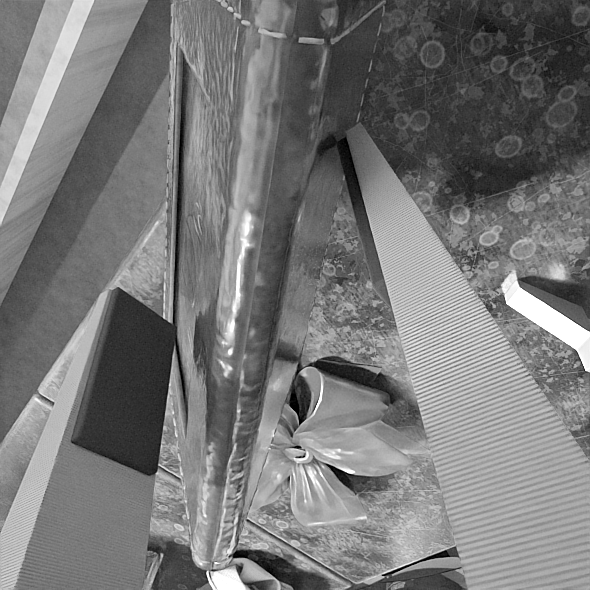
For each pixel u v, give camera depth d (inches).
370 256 2.21
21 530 2.52
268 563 13.62
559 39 5.55
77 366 3.26
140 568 2.87
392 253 2.07
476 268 7.35
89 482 2.84
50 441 2.89
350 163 2.74
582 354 6.83
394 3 5.65
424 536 11.50
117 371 3.30
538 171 6.40
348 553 12.55
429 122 6.31
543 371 8.18
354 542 12.20
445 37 5.75
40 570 2.41
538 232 6.86
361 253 7.57
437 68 5.94
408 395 9.06
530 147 6.25
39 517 2.52
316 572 13.40
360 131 2.83
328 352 8.84
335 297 8.13
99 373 3.17
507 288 7.44
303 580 13.80
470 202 6.80
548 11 5.42
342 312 8.28
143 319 3.76
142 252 8.36
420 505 10.86
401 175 6.77
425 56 5.90
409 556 12.09
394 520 11.36
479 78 5.92
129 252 8.49
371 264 2.17
